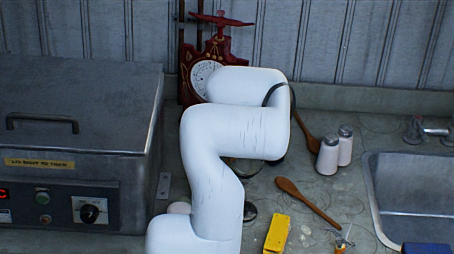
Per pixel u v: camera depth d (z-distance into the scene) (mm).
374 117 2031
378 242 1618
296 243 1601
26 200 1506
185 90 2023
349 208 1707
